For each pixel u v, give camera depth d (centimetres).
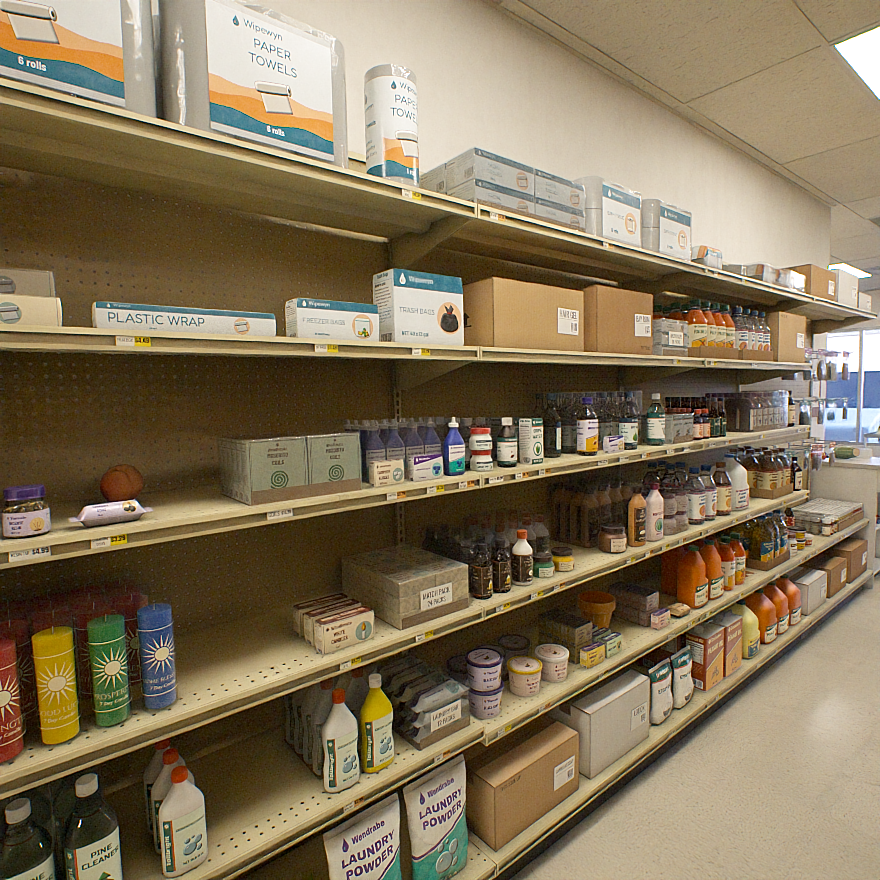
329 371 157.8
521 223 150.3
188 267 132.9
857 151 327.6
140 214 125.8
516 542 173.4
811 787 195.9
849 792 192.8
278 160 107.0
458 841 145.5
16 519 85.6
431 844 139.8
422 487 132.0
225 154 100.0
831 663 283.6
